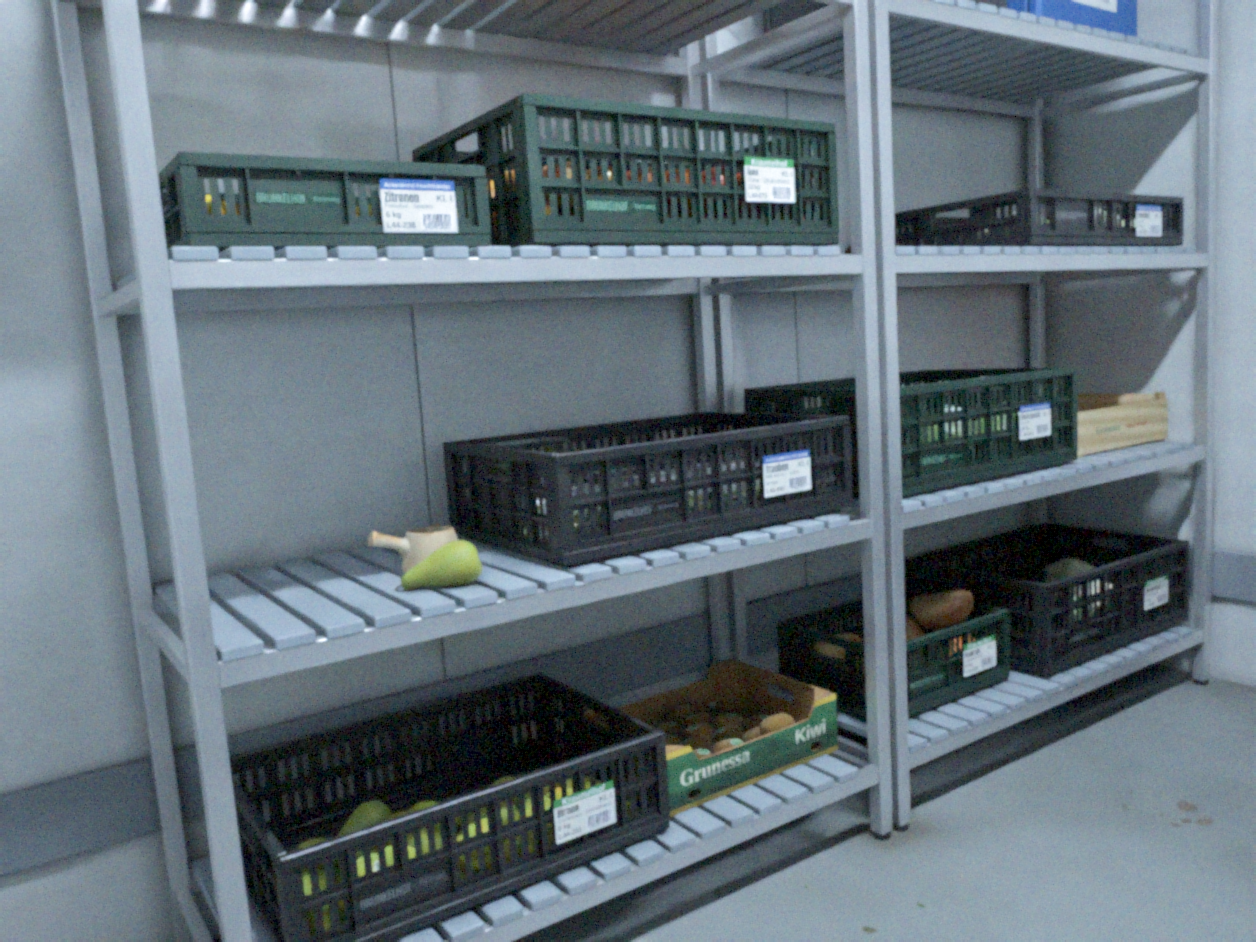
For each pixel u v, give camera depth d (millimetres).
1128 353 2609
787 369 2293
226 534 1626
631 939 1586
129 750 1567
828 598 2398
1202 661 2481
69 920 1536
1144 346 2571
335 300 1652
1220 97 2345
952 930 1554
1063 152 2686
